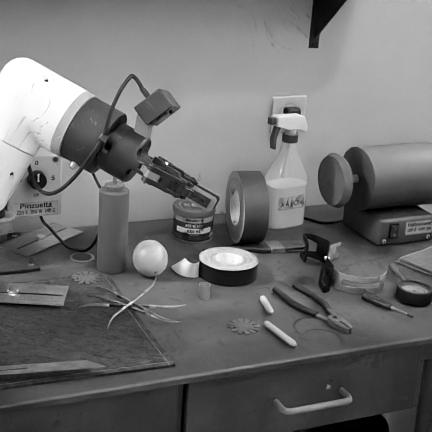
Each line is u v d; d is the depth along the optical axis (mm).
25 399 1251
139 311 1511
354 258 1798
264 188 1785
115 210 1631
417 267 1761
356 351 1438
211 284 1645
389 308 1573
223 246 1822
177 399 1364
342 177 1815
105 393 1285
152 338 1429
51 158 1737
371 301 1595
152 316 1498
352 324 1522
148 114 1254
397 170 1842
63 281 1613
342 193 1819
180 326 1482
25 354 1360
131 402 1320
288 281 1676
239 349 1419
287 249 1815
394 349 1468
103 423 1312
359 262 1780
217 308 1553
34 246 1747
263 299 1573
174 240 1839
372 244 1876
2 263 1666
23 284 1575
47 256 1727
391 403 1514
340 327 1493
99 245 1661
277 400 1415
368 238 1889
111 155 1260
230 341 1443
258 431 1424
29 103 1267
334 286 1640
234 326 1490
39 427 1274
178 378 1327
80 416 1294
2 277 1626
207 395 1368
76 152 1264
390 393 1507
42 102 1265
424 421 2325
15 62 1301
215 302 1575
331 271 1627
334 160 1840
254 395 1401
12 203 1733
